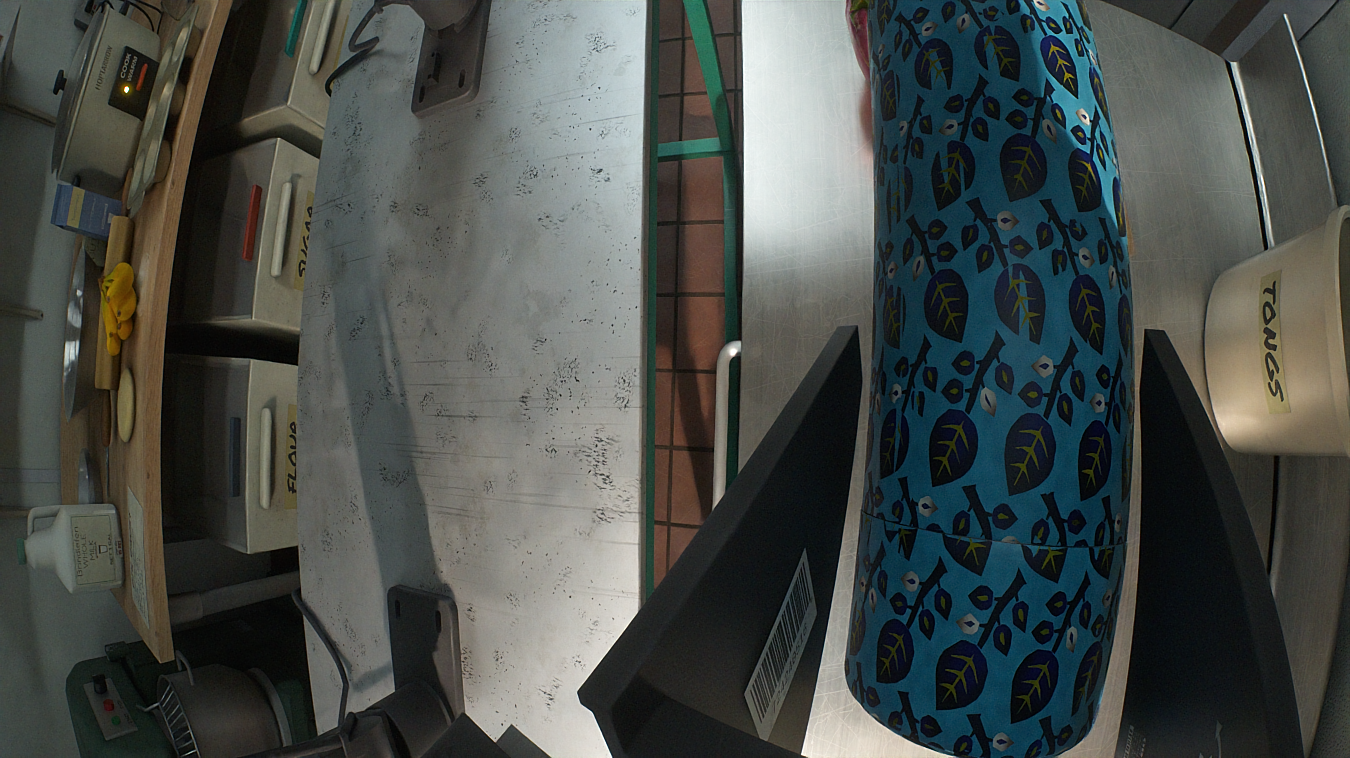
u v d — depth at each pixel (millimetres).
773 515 68
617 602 339
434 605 366
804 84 338
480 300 378
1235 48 223
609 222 354
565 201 364
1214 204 238
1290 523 182
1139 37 260
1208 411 240
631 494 341
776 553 70
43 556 396
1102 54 273
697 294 1254
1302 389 125
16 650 374
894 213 92
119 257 597
